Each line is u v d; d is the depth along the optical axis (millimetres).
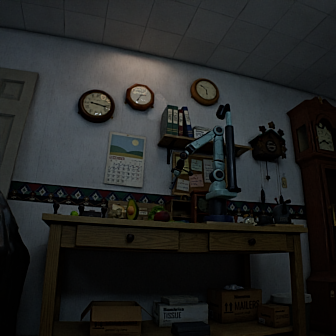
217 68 2591
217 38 2222
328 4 1826
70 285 1704
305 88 2836
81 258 1774
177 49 2362
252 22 2043
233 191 1544
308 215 2367
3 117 1811
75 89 2118
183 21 2063
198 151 2273
